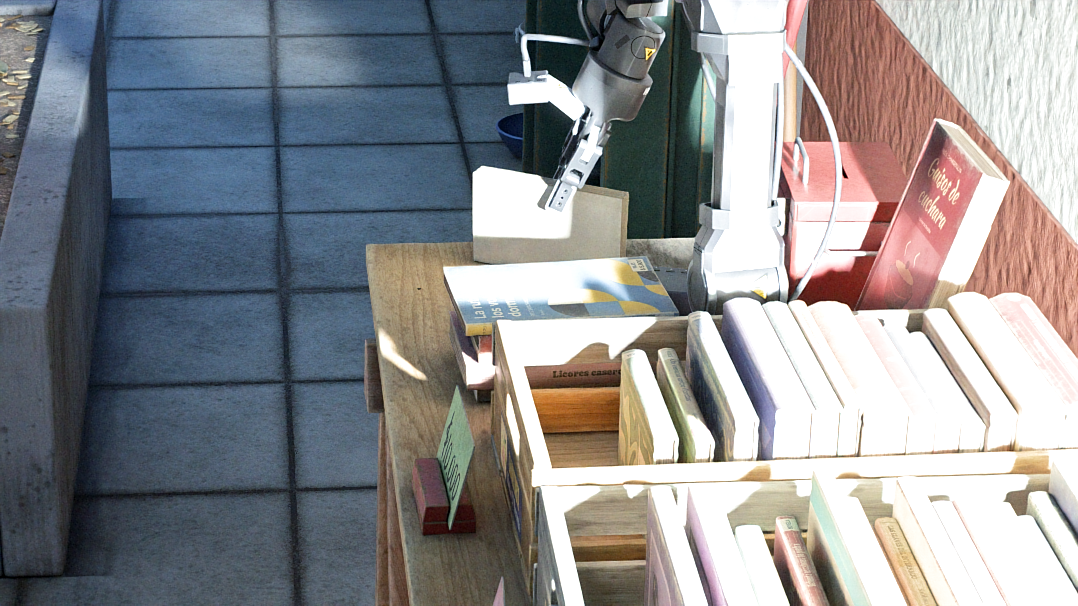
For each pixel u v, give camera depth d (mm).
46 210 3775
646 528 2003
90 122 4420
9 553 3591
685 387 2176
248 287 4627
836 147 2391
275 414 4132
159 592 3584
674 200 4037
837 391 2095
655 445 2084
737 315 2238
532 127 4991
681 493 1994
